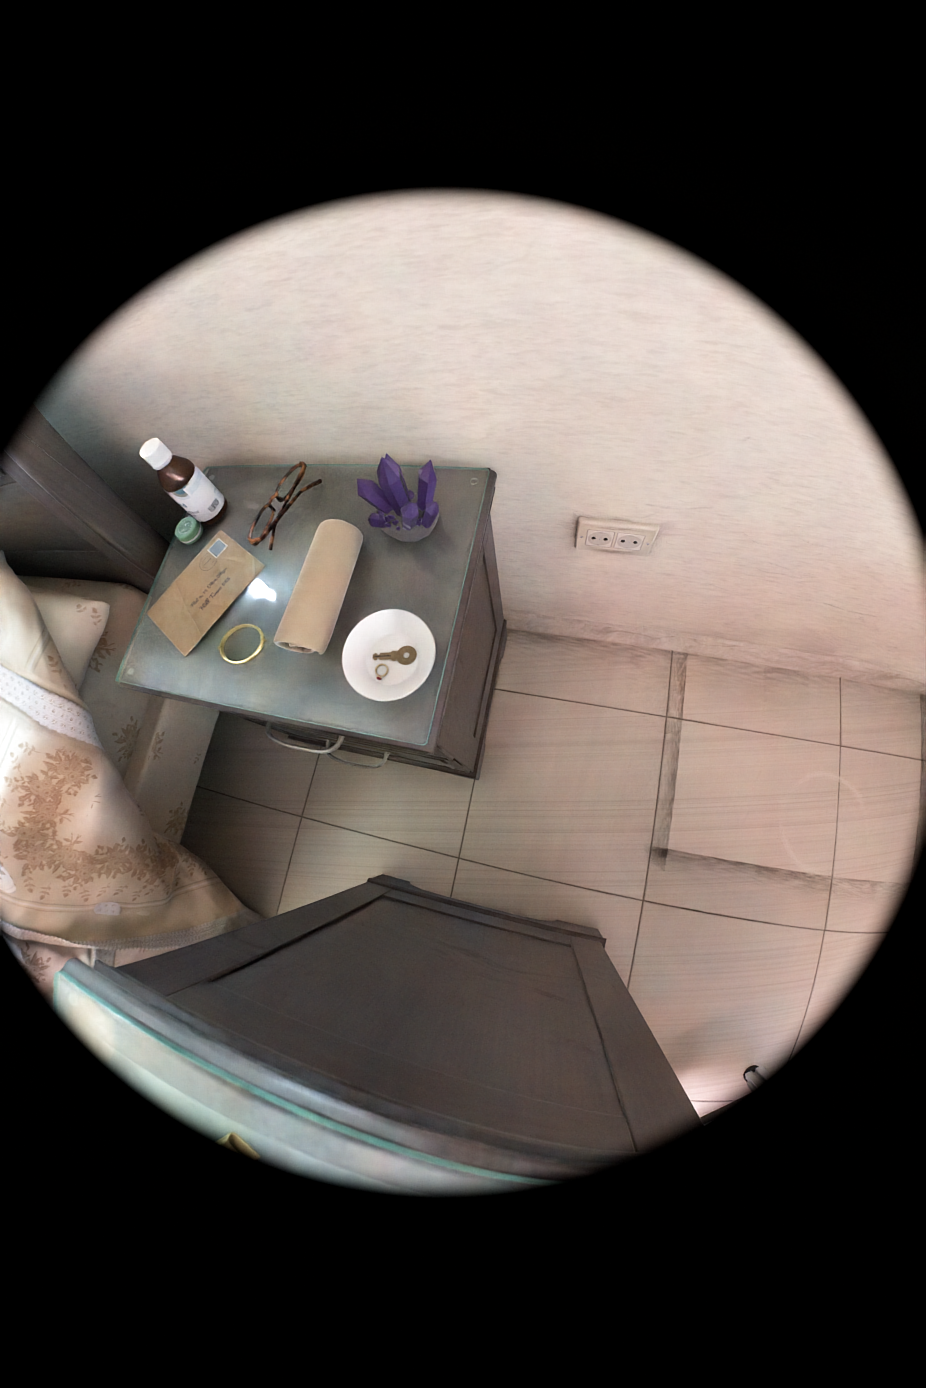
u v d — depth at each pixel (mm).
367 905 734
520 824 967
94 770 597
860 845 812
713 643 925
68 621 595
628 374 418
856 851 811
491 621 856
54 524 611
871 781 841
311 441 619
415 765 955
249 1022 302
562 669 1045
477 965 560
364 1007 382
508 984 513
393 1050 321
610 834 926
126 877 672
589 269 325
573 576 824
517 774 998
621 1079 319
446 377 473
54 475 489
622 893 890
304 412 565
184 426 626
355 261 357
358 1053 299
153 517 934
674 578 751
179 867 815
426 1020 383
